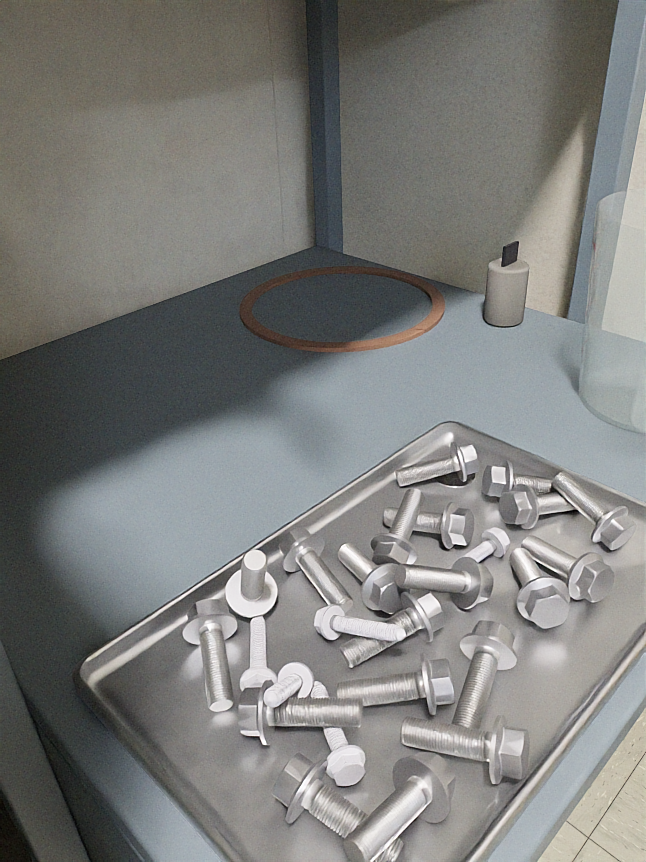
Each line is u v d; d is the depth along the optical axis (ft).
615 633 1.185
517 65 2.222
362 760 0.981
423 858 0.900
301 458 1.658
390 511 1.407
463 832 0.925
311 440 1.719
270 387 1.941
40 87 2.057
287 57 2.623
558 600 1.154
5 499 1.567
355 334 2.198
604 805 2.482
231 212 2.697
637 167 2.095
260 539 1.429
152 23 2.221
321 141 2.667
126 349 2.166
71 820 1.320
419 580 1.173
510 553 1.352
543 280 2.464
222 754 1.028
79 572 1.368
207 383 1.972
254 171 2.703
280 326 2.266
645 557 1.331
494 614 1.229
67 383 2.000
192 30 2.323
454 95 2.416
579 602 1.245
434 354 2.069
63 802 1.287
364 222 2.937
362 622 1.135
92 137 2.217
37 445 1.742
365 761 1.011
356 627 1.136
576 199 2.264
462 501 1.486
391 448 1.679
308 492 1.551
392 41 2.499
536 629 1.198
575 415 1.771
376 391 1.903
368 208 2.891
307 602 1.266
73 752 1.055
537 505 1.359
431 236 2.725
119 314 2.513
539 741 1.028
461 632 1.198
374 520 1.445
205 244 2.665
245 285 2.566
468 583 1.216
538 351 2.063
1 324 2.227
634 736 2.695
